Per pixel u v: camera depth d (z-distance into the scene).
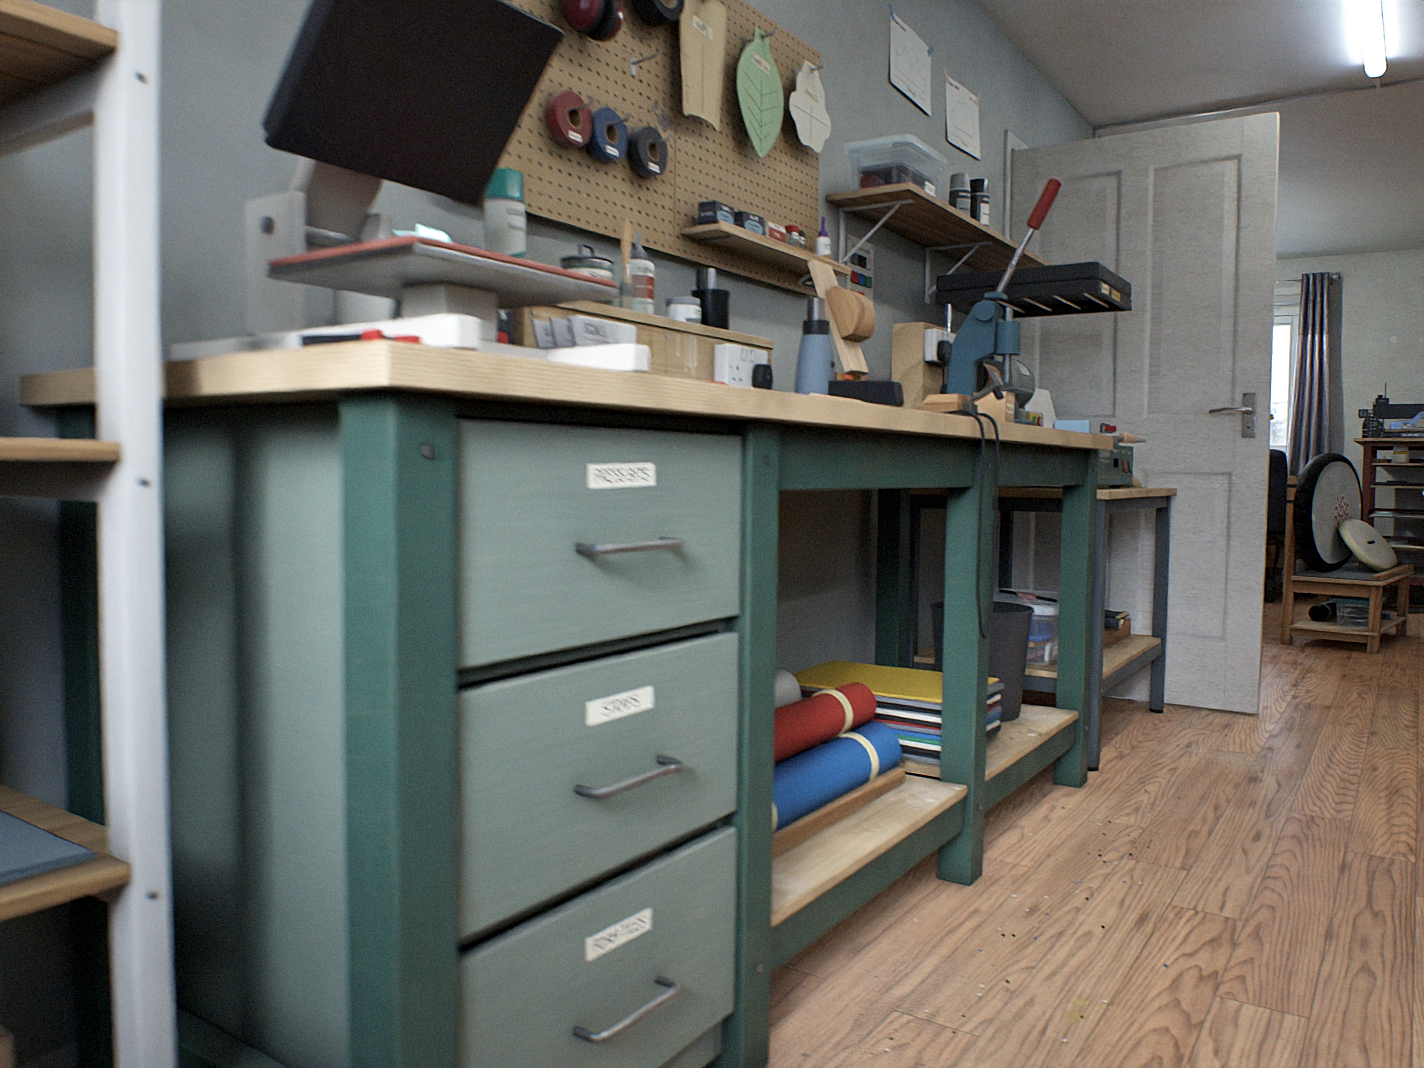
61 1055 1.247
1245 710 3.548
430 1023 0.922
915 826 1.835
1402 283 7.313
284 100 1.093
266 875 1.114
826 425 1.456
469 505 0.952
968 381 2.393
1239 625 3.550
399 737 0.883
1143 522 3.720
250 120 1.416
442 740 0.923
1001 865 2.164
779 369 2.597
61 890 0.848
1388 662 4.567
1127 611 3.752
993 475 2.063
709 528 1.271
